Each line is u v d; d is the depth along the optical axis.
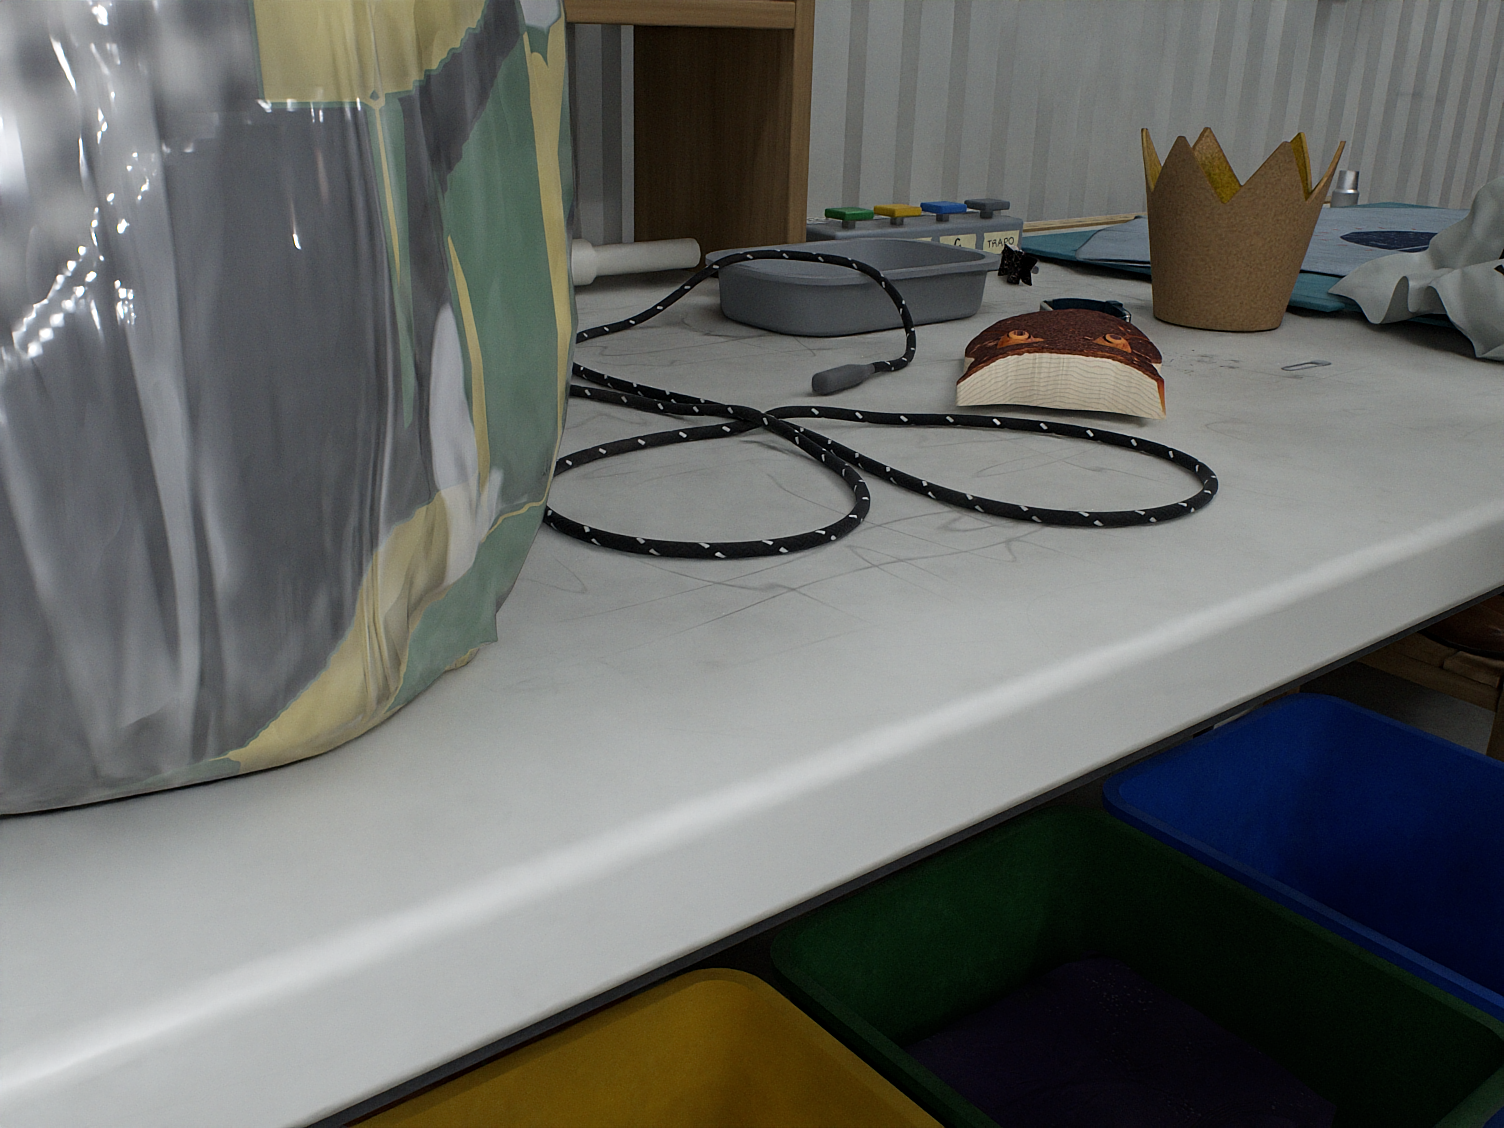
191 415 0.289
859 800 0.386
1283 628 0.510
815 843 0.380
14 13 0.253
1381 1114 1.108
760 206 1.029
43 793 0.314
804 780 0.372
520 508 0.401
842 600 0.481
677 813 0.350
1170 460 0.648
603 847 0.336
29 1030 0.267
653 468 0.617
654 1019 1.036
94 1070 0.267
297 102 0.287
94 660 0.293
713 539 0.534
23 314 0.262
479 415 0.364
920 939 1.213
